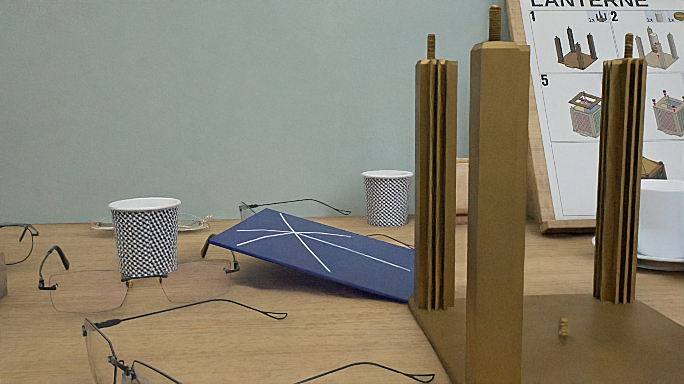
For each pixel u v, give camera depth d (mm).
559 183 733
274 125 845
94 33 811
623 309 456
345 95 847
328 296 513
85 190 837
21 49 807
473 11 846
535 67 782
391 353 398
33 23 804
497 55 305
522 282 326
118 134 831
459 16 845
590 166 743
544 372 354
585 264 602
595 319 436
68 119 823
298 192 860
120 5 809
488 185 313
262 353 400
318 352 401
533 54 788
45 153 827
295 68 837
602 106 465
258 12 824
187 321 459
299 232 589
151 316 471
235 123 841
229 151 845
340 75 843
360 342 416
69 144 828
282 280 560
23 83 813
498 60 305
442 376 364
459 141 868
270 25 827
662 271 576
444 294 456
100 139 830
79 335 434
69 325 454
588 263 606
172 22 817
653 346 388
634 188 459
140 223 564
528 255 638
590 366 361
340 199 866
